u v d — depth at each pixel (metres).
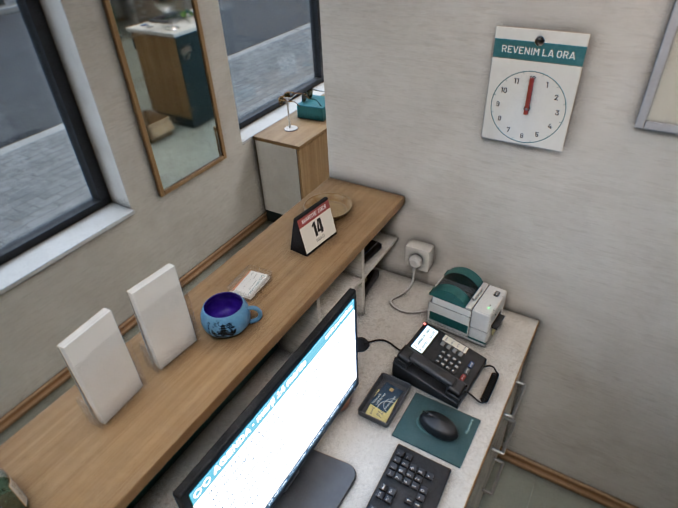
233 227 3.226
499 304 1.458
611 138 1.185
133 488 0.860
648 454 1.639
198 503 0.788
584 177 1.267
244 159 3.128
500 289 1.500
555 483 1.932
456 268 1.551
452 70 1.293
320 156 3.227
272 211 3.415
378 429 1.289
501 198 1.417
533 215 1.394
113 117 2.266
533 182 1.343
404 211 1.620
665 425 1.544
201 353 1.092
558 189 1.318
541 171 1.316
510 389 1.371
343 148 1.610
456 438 1.246
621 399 1.577
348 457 1.231
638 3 1.023
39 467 0.893
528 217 1.406
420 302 1.660
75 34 2.016
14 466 0.896
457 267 1.554
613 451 1.711
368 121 1.507
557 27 1.120
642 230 1.263
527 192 1.367
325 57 1.465
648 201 1.218
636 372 1.496
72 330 2.401
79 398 1.010
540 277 1.490
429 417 1.272
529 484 1.935
